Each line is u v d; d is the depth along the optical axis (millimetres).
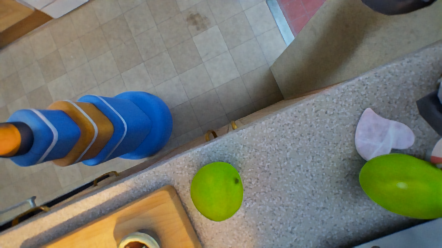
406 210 136
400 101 185
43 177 1260
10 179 1290
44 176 1259
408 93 184
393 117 186
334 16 440
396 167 143
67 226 228
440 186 124
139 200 201
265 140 200
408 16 293
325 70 567
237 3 1111
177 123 1150
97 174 1212
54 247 210
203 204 143
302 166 196
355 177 189
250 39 1100
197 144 573
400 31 313
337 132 192
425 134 182
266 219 200
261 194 200
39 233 232
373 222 187
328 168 193
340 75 510
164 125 1020
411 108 184
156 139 988
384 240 169
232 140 204
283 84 983
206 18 1133
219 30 1123
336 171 192
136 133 837
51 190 1252
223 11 1120
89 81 1223
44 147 490
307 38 587
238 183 154
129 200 218
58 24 1253
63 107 599
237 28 1110
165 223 194
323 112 193
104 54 1211
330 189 192
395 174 140
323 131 193
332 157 192
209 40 1130
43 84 1264
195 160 209
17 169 1284
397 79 185
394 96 186
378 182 150
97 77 1216
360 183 173
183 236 192
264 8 1092
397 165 143
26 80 1280
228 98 1114
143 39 1180
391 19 319
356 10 377
